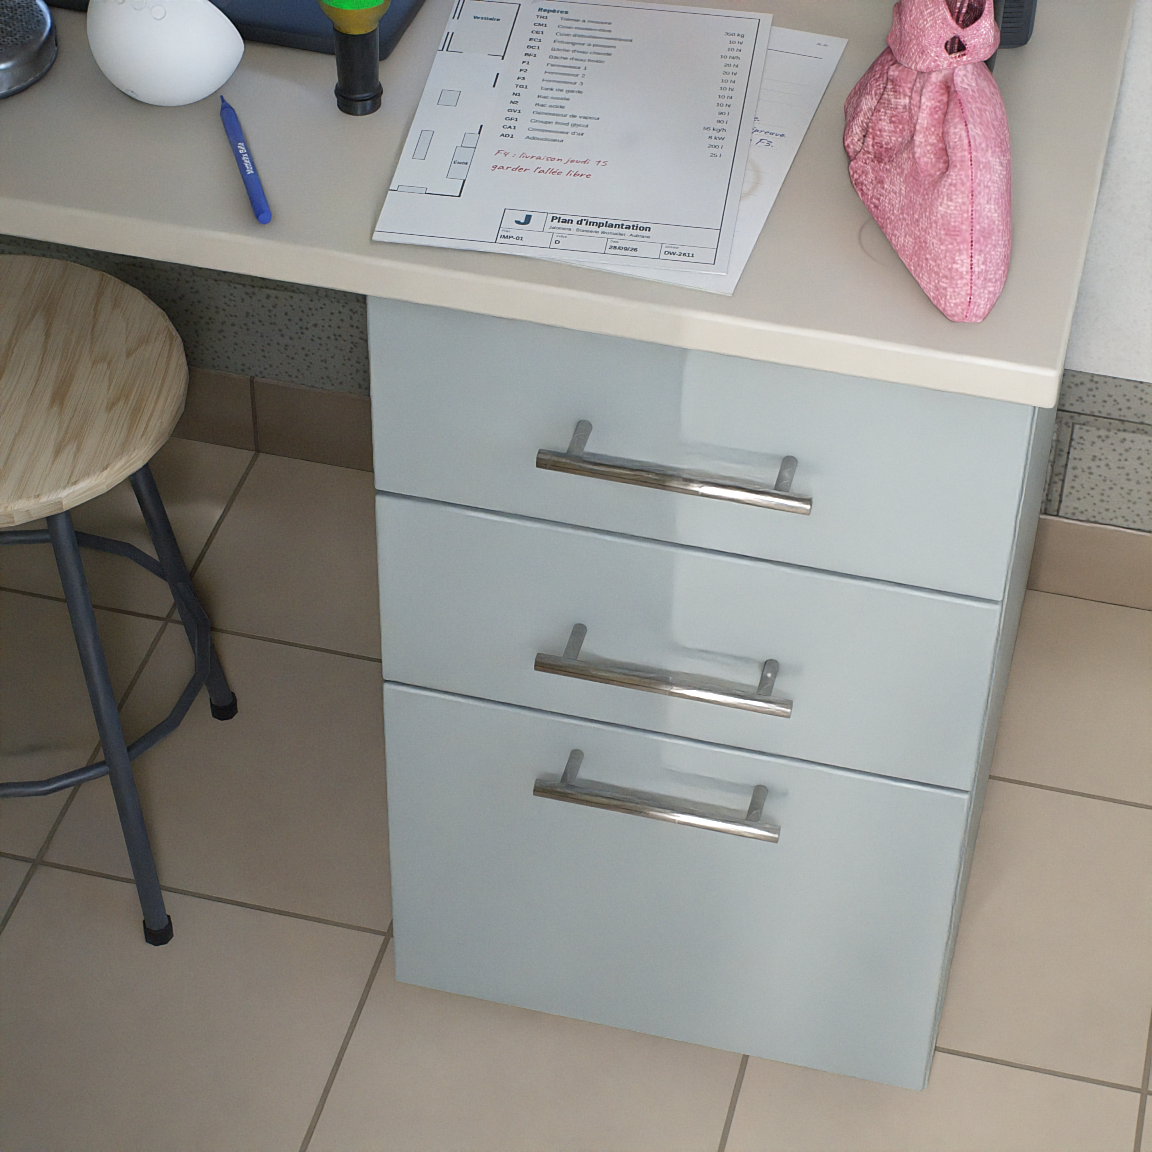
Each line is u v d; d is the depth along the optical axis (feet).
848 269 5.296
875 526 5.521
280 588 8.193
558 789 6.061
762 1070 6.895
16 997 7.024
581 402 5.500
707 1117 6.784
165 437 6.431
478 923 6.642
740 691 5.748
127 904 7.263
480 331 5.445
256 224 5.371
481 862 6.492
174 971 7.097
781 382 5.343
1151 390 7.687
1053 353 5.109
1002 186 5.148
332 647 8.008
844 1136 6.749
